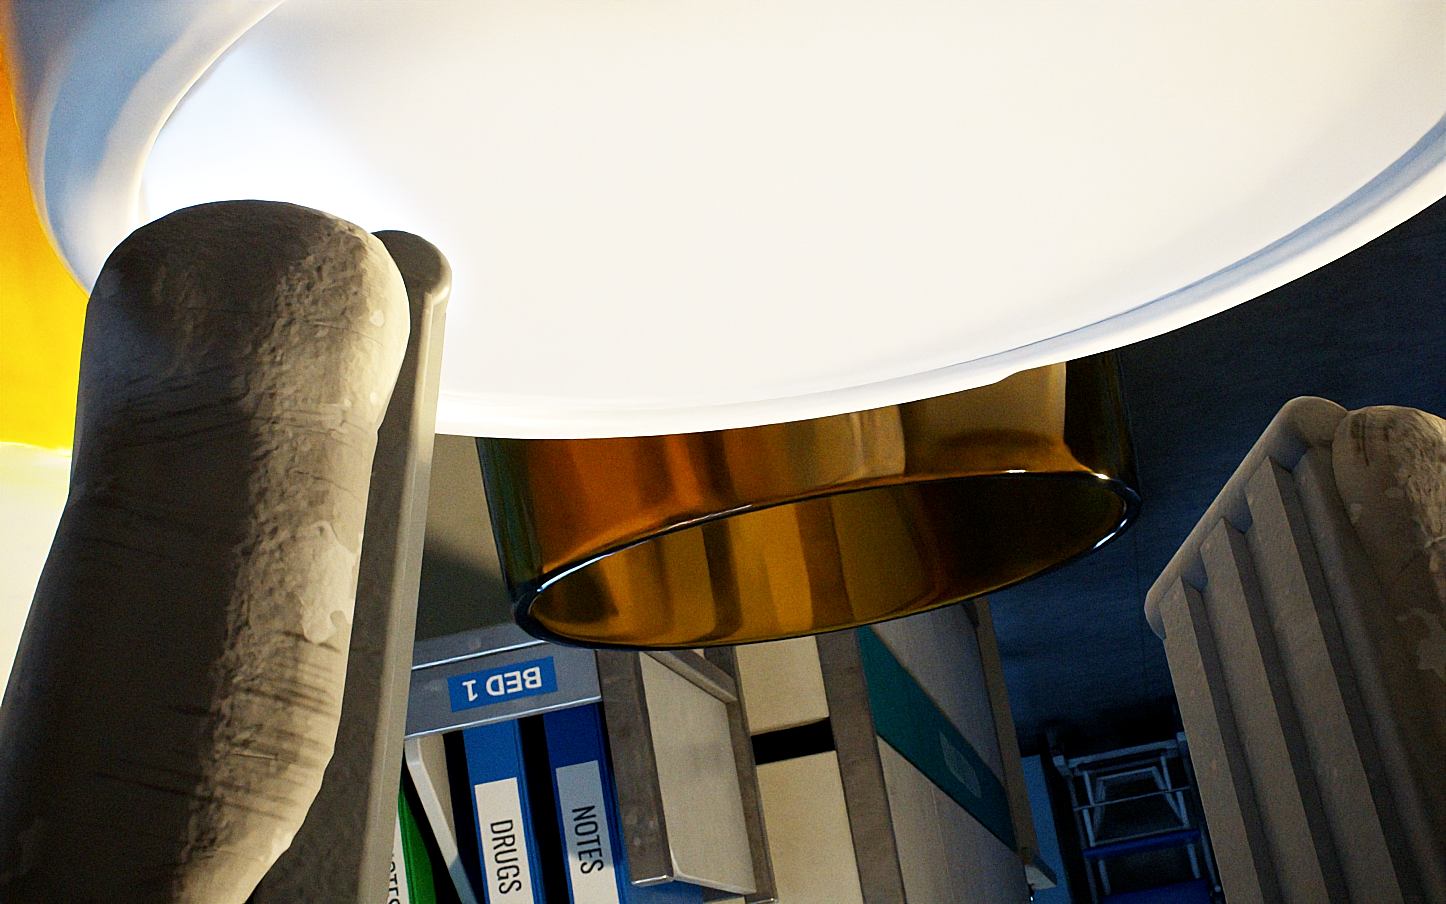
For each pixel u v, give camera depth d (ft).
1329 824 0.280
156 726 0.214
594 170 0.414
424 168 0.401
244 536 0.231
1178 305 0.540
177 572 0.227
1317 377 12.264
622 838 4.672
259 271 0.255
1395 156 0.476
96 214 0.386
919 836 6.838
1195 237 0.504
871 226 0.465
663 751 4.871
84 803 0.208
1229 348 11.393
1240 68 0.418
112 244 0.399
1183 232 0.500
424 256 0.271
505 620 6.388
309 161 0.390
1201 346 11.269
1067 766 25.321
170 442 0.240
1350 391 12.696
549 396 0.538
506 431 0.545
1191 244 0.508
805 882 6.028
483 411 0.536
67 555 0.230
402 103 0.375
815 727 9.808
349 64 0.358
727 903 6.057
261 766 0.213
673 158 0.415
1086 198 0.470
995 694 15.477
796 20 0.369
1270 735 0.293
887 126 0.417
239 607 0.225
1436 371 12.586
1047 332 0.554
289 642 0.224
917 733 7.619
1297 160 0.469
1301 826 0.282
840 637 6.169
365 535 0.239
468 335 0.488
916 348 0.549
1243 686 0.302
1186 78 0.418
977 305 0.525
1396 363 12.261
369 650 0.230
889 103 0.407
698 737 5.316
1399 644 0.278
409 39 0.354
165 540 0.230
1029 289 0.520
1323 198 0.494
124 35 0.333
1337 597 0.286
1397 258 10.390
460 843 4.790
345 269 0.259
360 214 0.416
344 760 0.220
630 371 0.530
